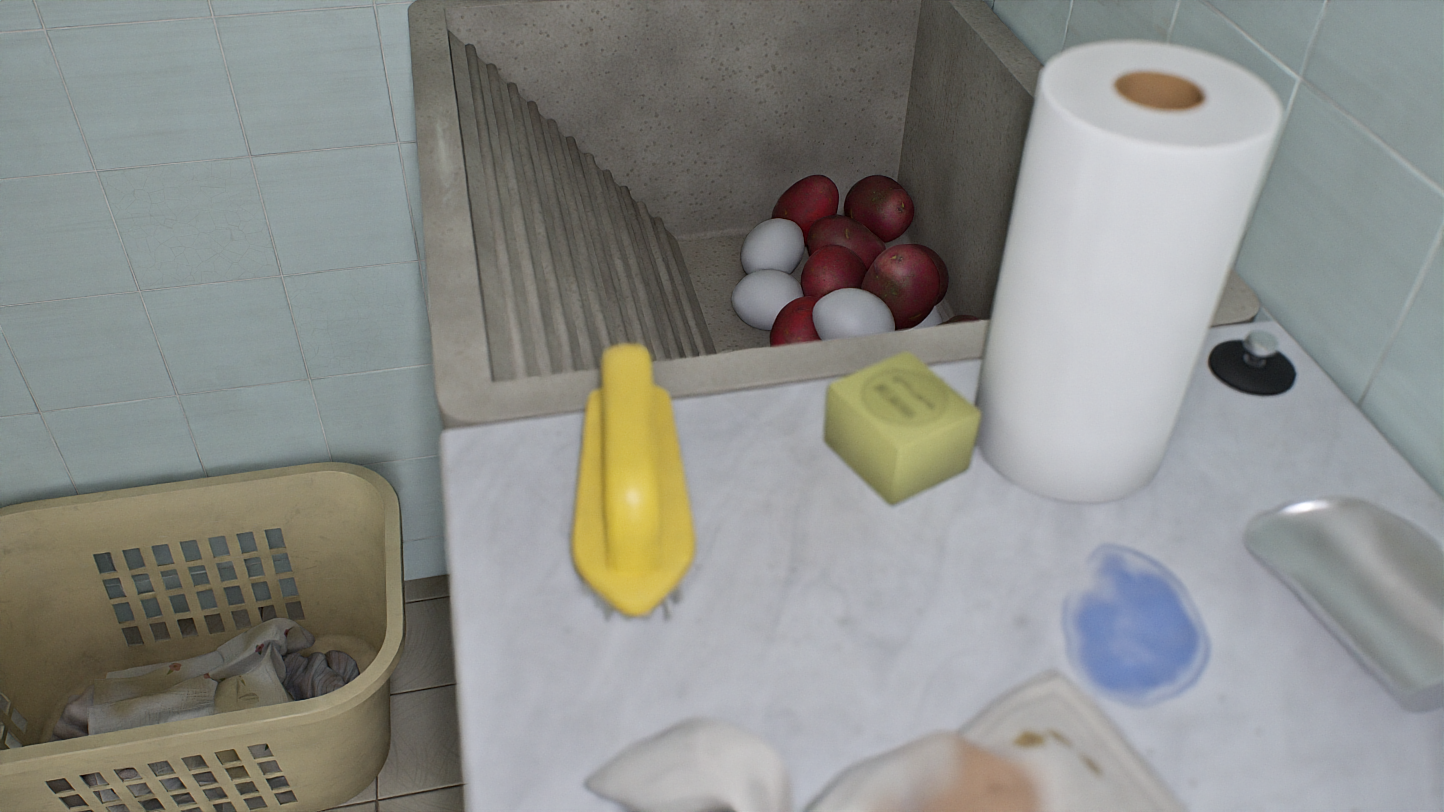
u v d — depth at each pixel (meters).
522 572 0.643
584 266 1.071
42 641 1.535
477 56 1.211
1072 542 0.666
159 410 1.457
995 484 0.699
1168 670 0.602
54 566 1.506
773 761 0.502
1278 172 0.814
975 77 1.174
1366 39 0.719
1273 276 0.834
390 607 1.359
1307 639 0.619
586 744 0.565
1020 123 1.092
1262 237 0.840
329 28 1.208
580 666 0.598
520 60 1.227
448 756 1.526
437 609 1.701
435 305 0.818
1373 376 0.753
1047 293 0.617
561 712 0.578
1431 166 0.683
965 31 1.183
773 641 0.612
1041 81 0.589
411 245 1.387
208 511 1.514
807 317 1.178
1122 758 0.564
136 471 1.508
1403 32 0.691
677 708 0.581
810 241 1.317
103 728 1.441
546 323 0.925
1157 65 0.603
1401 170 0.706
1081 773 0.538
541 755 0.560
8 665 1.491
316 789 1.418
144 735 1.230
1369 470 0.714
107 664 1.600
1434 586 0.617
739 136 1.338
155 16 1.164
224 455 1.522
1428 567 0.621
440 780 1.500
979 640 0.615
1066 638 0.617
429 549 1.708
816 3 1.259
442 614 1.694
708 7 1.235
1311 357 0.806
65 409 1.428
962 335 0.804
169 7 1.161
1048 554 0.659
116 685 1.491
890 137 1.382
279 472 1.516
